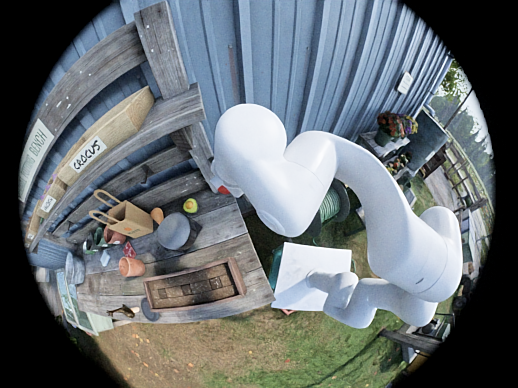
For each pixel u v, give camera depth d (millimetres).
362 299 213
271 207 120
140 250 497
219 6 121
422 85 444
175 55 152
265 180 113
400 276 65
